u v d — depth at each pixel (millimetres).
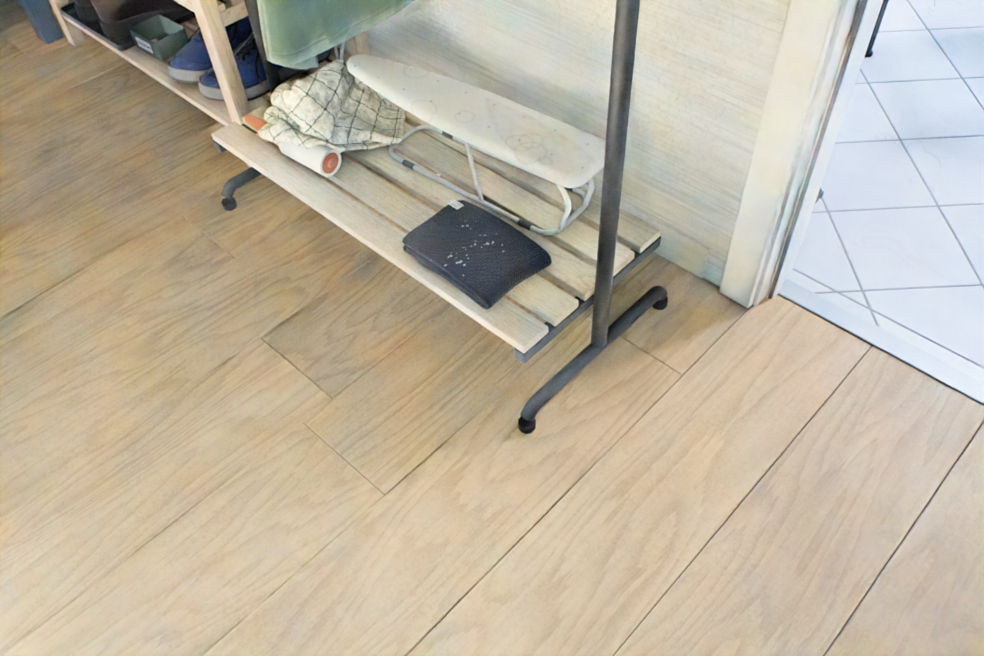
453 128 1233
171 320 1402
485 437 1225
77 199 1620
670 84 1217
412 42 1601
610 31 1237
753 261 1294
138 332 1387
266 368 1326
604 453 1201
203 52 1691
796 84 1055
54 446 1244
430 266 1198
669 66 1198
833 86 1073
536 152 1181
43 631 1060
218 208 1586
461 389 1285
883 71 1797
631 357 1312
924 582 1058
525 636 1033
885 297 1374
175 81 1722
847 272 1414
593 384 1281
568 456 1199
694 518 1128
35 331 1397
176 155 1699
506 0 1352
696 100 1201
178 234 1542
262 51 1453
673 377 1284
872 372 1275
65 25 1950
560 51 1335
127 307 1425
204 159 1687
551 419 1242
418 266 1222
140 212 1587
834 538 1101
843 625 1029
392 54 1673
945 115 1688
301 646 1035
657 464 1185
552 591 1069
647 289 1406
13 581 1106
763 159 1163
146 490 1189
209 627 1055
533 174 1349
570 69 1344
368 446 1223
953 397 1240
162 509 1168
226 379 1315
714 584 1066
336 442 1230
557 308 1157
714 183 1273
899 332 1325
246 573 1101
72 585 1099
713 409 1242
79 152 1718
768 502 1139
